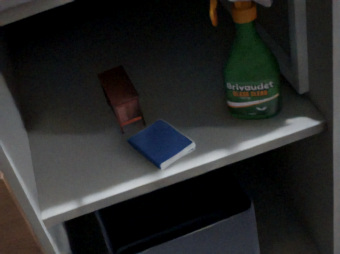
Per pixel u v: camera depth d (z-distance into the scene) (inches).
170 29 45.63
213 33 43.61
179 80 40.45
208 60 41.26
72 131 39.44
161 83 40.75
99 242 50.64
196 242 39.50
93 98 41.60
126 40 46.18
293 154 42.31
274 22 36.88
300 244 45.10
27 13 25.34
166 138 35.51
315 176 39.20
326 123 33.91
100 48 46.34
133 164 35.45
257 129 34.81
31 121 41.55
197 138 35.63
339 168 35.58
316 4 29.94
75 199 34.56
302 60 33.48
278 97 34.26
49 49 48.37
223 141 34.83
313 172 39.32
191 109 37.80
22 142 37.02
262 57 32.59
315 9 30.27
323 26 30.02
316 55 32.16
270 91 33.74
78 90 42.84
